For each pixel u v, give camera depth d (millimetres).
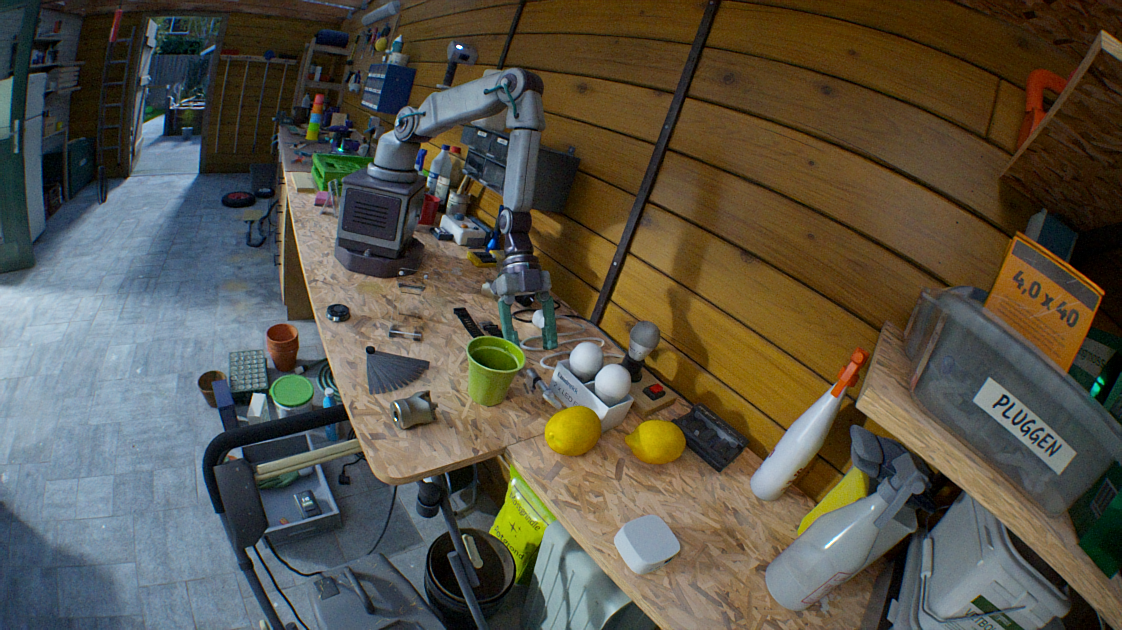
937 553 326
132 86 2190
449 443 523
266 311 1968
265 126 3817
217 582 717
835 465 606
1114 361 132
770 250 686
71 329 998
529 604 969
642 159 873
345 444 603
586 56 959
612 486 547
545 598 886
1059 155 183
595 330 982
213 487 409
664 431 586
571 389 672
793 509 591
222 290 1940
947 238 448
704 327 800
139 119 2683
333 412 597
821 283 621
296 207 1067
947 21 356
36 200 1044
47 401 653
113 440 823
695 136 770
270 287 2182
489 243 1208
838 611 395
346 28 3456
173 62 6817
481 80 642
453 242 1208
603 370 638
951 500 434
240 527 414
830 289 610
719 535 507
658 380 859
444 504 710
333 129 1966
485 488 1519
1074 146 149
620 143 913
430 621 729
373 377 577
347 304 726
